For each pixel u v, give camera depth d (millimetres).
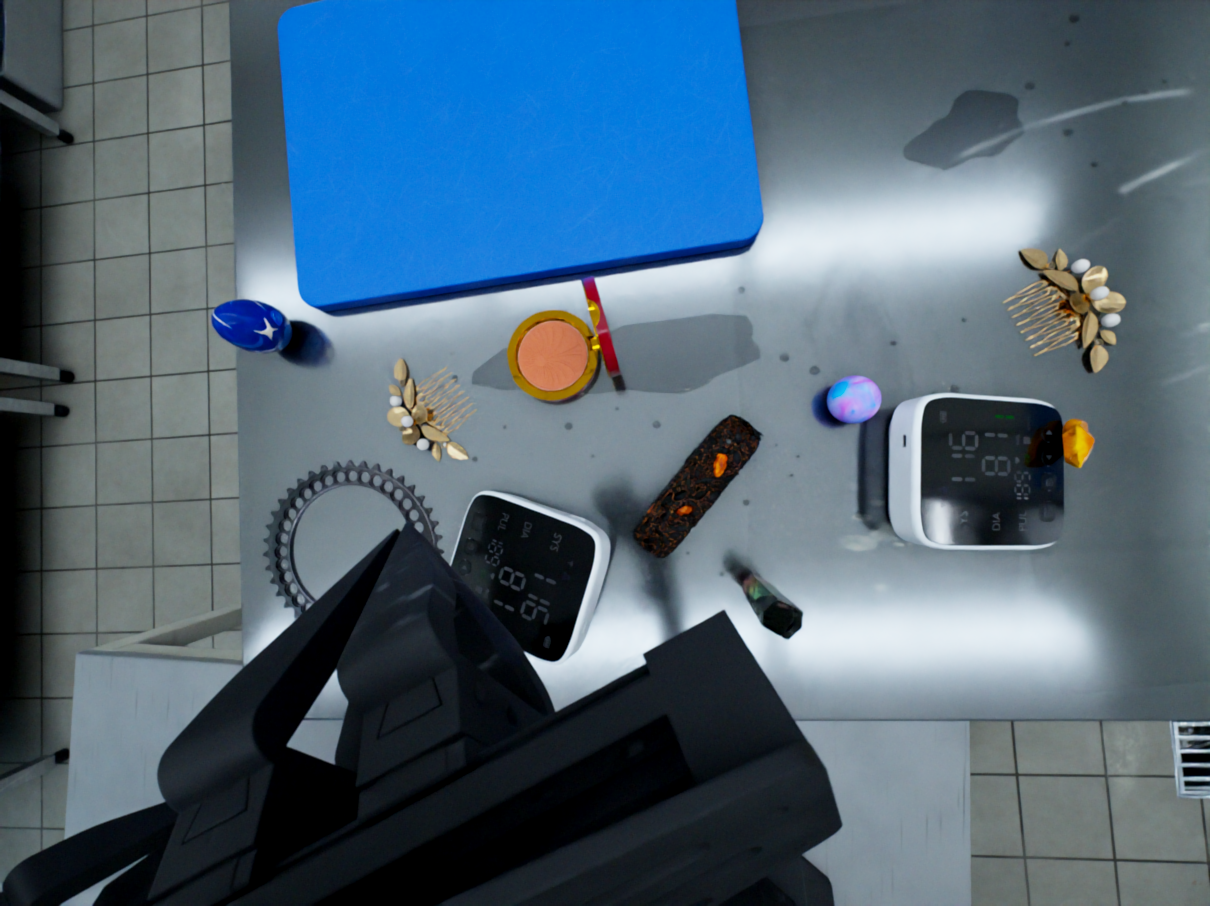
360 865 67
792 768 51
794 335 373
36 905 162
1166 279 345
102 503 1459
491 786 68
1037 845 1139
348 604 118
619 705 69
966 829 478
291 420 418
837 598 362
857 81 376
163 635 677
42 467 1488
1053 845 1135
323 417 415
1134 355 346
